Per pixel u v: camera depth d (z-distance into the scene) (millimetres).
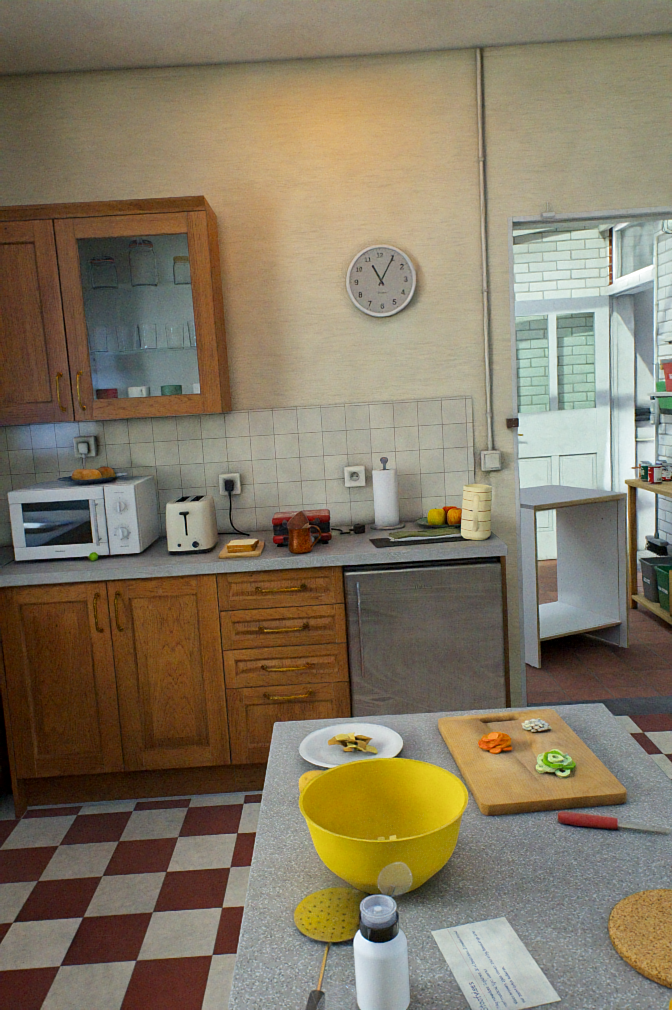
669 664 4193
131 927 2350
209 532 3043
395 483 3306
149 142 3255
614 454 6733
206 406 3066
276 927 1078
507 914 1076
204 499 3086
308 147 3262
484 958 996
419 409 3396
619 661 4271
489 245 3317
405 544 2939
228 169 3271
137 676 2950
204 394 3060
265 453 3415
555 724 1604
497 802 1320
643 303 6659
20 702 2955
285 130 3253
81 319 3020
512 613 3524
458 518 3237
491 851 1220
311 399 3395
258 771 3066
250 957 1025
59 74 3220
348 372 3381
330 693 2960
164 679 2949
